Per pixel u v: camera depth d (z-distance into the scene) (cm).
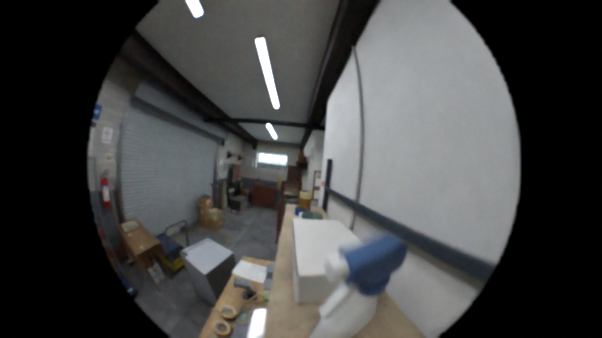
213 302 53.0
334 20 51.2
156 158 115.9
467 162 8.8
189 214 210.4
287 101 206.5
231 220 327.6
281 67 120.5
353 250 7.2
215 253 87.9
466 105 7.2
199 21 29.4
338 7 37.5
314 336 5.7
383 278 6.3
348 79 74.6
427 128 19.8
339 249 26.1
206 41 58.0
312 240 30.4
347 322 5.2
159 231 102.4
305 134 315.5
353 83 66.3
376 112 43.6
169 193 150.6
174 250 89.0
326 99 143.9
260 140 573.6
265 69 115.9
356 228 49.3
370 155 47.7
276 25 60.7
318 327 6.3
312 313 13.2
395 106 31.8
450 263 5.4
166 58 47.0
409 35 14.9
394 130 33.2
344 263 6.2
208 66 97.5
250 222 349.1
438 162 16.7
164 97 90.5
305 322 10.7
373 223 38.3
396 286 16.6
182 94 110.5
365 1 20.1
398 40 20.8
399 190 29.1
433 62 12.0
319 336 5.2
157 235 93.7
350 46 60.0
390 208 31.5
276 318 11.0
